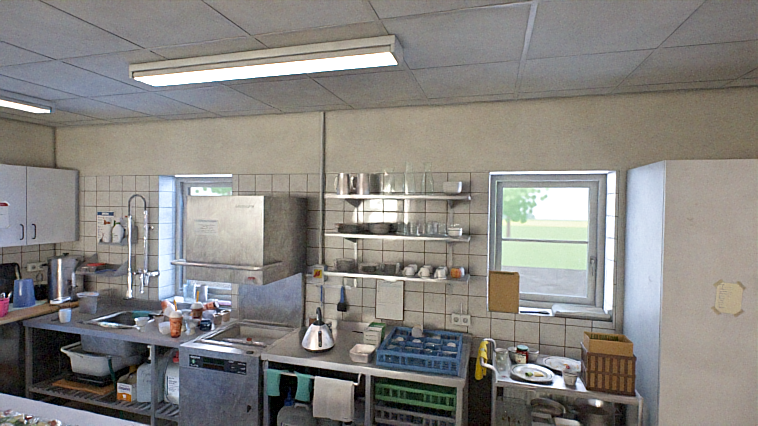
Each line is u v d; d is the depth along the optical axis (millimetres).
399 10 1509
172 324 2857
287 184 3247
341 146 3109
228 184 3696
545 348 2703
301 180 3210
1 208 3271
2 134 3562
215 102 2924
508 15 1535
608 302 2673
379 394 2446
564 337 2668
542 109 2689
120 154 3750
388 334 2721
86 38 1810
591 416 2261
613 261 2586
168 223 3740
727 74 2162
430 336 2910
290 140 3236
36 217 3524
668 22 1573
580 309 2757
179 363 2733
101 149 3816
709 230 1923
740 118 2376
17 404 1770
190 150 3520
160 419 3320
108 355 3140
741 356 1894
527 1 1423
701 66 2048
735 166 1890
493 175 2980
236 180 3385
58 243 3993
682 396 1965
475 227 2824
